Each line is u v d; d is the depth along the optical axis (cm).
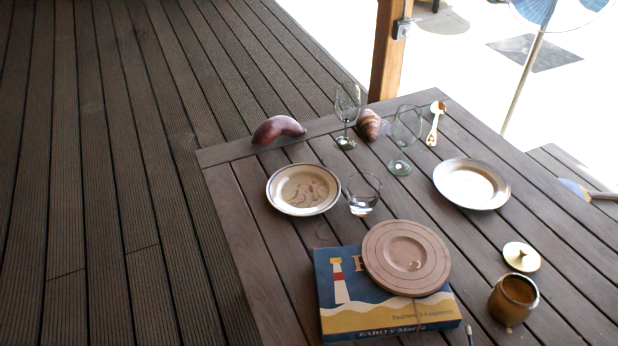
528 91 287.2
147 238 187.9
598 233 98.3
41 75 296.8
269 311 82.3
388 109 137.3
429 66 313.5
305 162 116.5
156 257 180.1
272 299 84.3
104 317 159.2
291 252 93.1
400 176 112.5
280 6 402.1
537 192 108.5
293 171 111.3
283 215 101.4
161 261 178.7
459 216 101.9
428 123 131.5
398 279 81.4
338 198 105.9
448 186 109.0
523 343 78.1
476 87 290.7
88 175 218.8
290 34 354.7
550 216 102.2
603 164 229.6
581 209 104.0
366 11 394.9
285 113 264.6
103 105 268.7
